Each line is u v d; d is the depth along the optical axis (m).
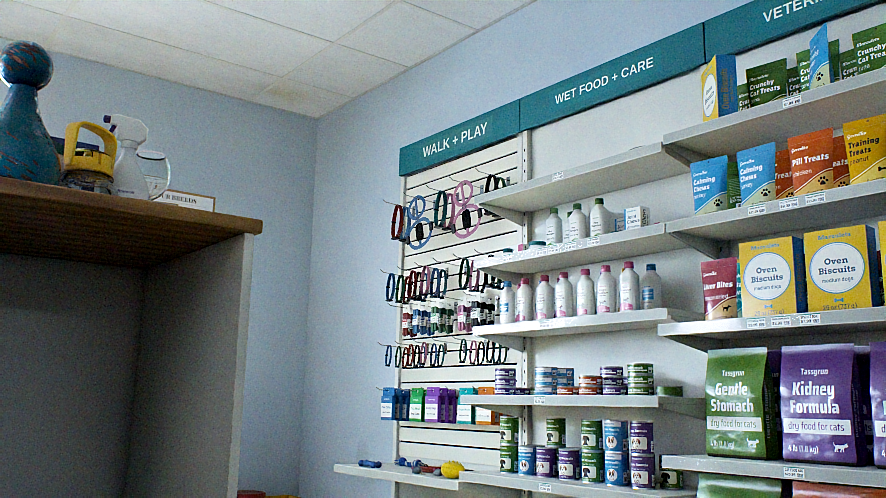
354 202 4.936
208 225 1.357
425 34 4.191
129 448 1.751
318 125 5.464
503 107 3.782
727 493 2.380
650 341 2.984
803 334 2.490
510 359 3.561
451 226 3.859
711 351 2.554
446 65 4.341
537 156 3.614
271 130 5.252
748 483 2.341
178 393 1.558
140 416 1.720
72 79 4.527
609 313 2.753
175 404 1.563
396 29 4.142
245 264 1.396
